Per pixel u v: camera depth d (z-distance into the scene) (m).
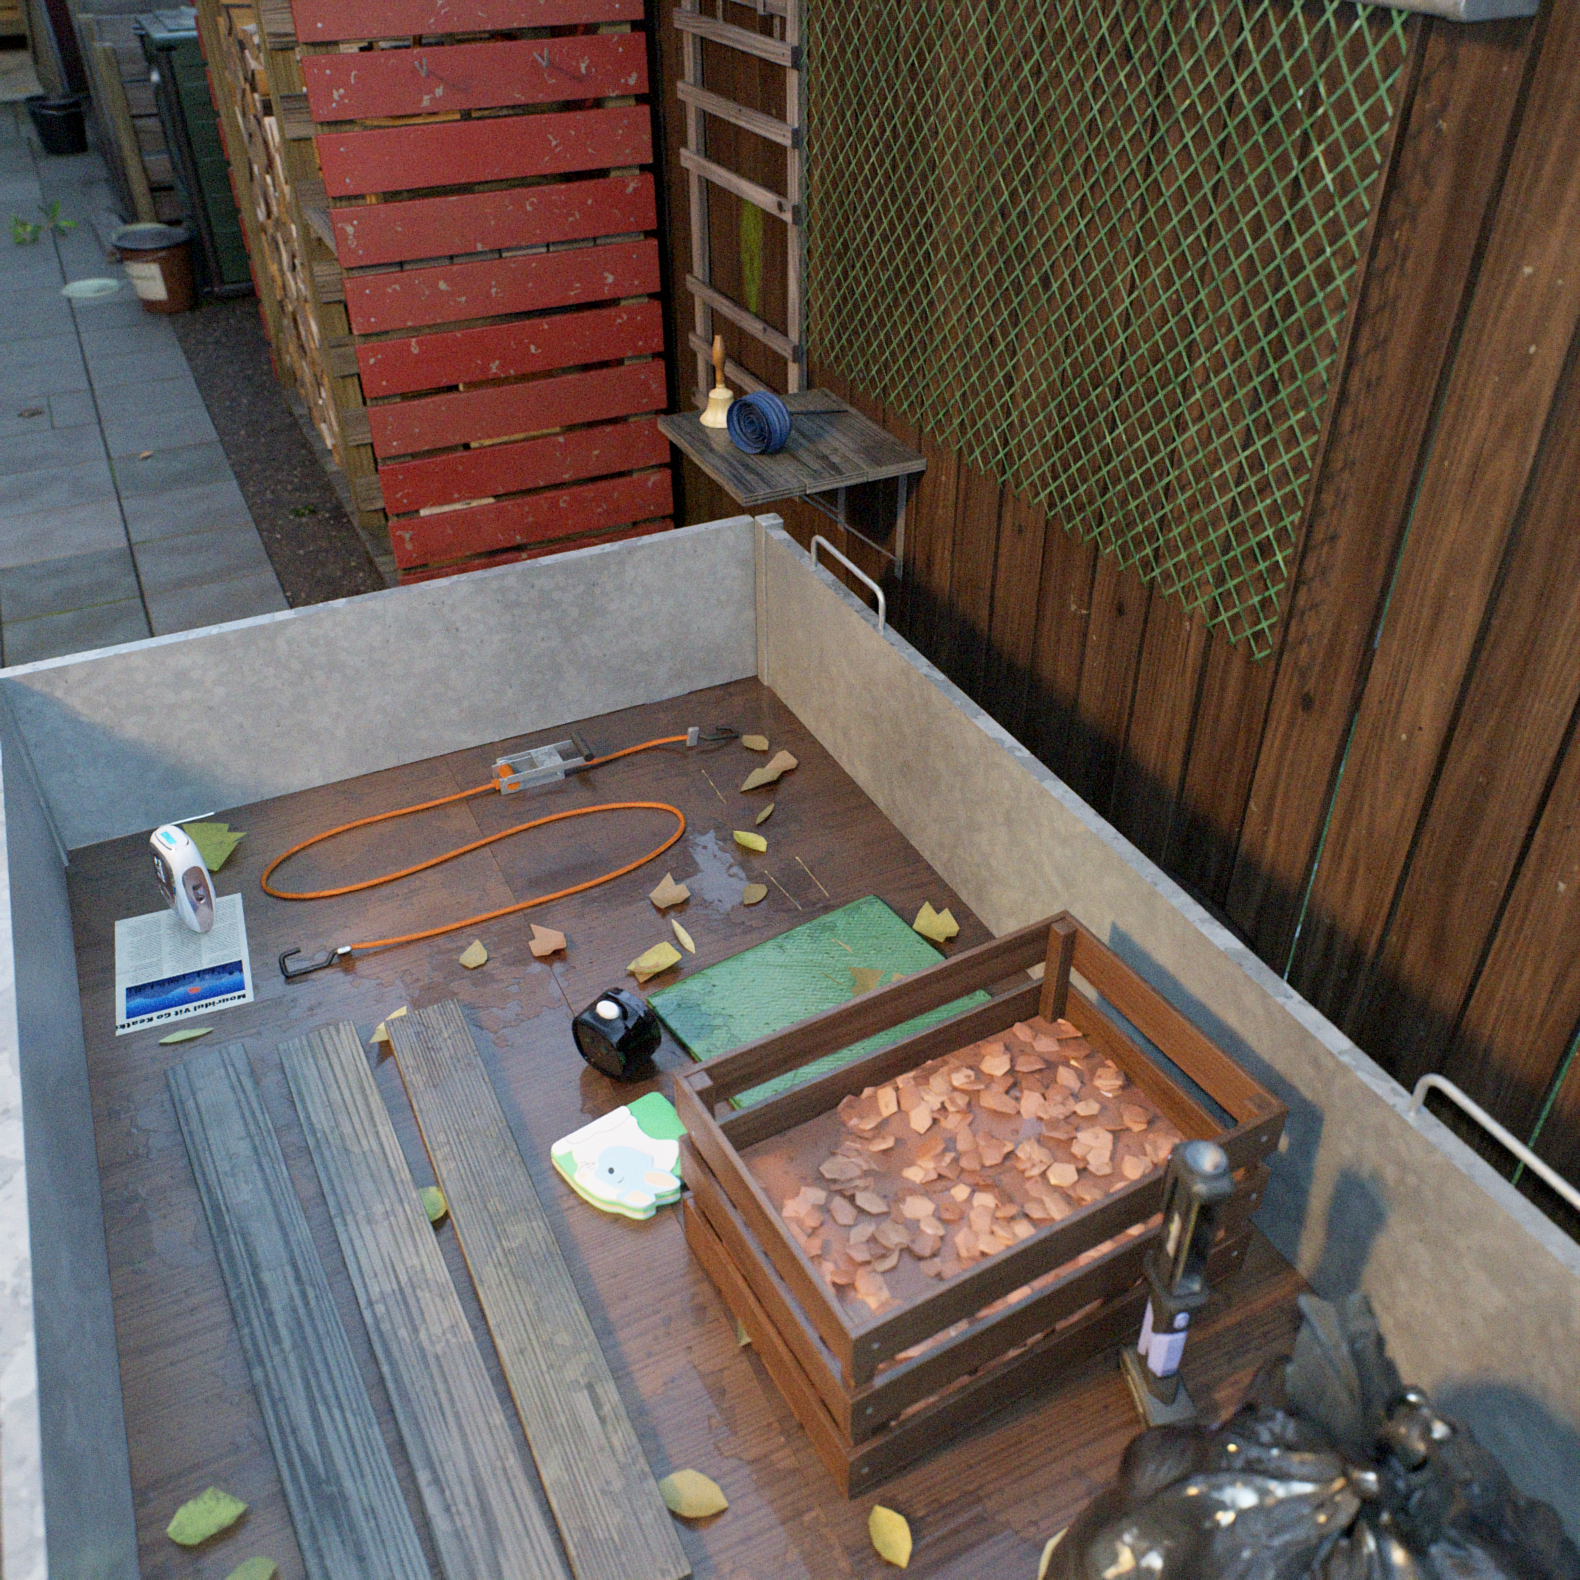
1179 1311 1.291
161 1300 1.506
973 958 1.559
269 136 3.749
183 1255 1.551
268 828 2.175
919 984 1.533
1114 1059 1.606
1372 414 1.596
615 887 2.056
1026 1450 1.367
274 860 2.098
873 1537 1.290
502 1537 1.281
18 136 8.615
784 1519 1.314
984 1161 1.502
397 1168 1.617
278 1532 1.308
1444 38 1.399
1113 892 1.662
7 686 1.967
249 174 4.371
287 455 4.649
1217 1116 1.588
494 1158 1.628
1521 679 1.508
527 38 3.497
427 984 1.893
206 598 3.838
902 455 2.533
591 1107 1.718
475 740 2.346
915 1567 1.279
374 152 2.933
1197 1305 1.292
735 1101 1.716
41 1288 1.208
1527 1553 1.022
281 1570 1.281
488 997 1.873
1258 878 1.990
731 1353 1.451
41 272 6.309
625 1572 1.256
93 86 7.526
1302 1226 1.499
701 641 2.442
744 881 2.065
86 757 2.070
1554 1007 1.585
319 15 2.766
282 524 4.222
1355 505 1.652
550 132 3.064
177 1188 1.624
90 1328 1.359
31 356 5.417
